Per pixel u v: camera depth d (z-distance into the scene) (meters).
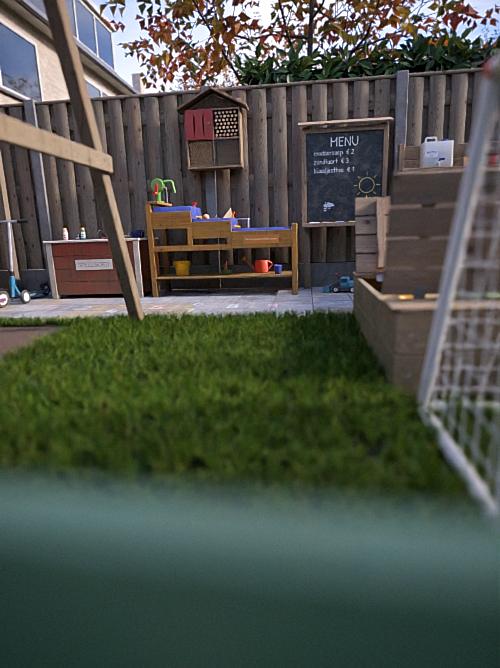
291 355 1.812
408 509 0.849
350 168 3.854
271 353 1.780
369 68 4.387
